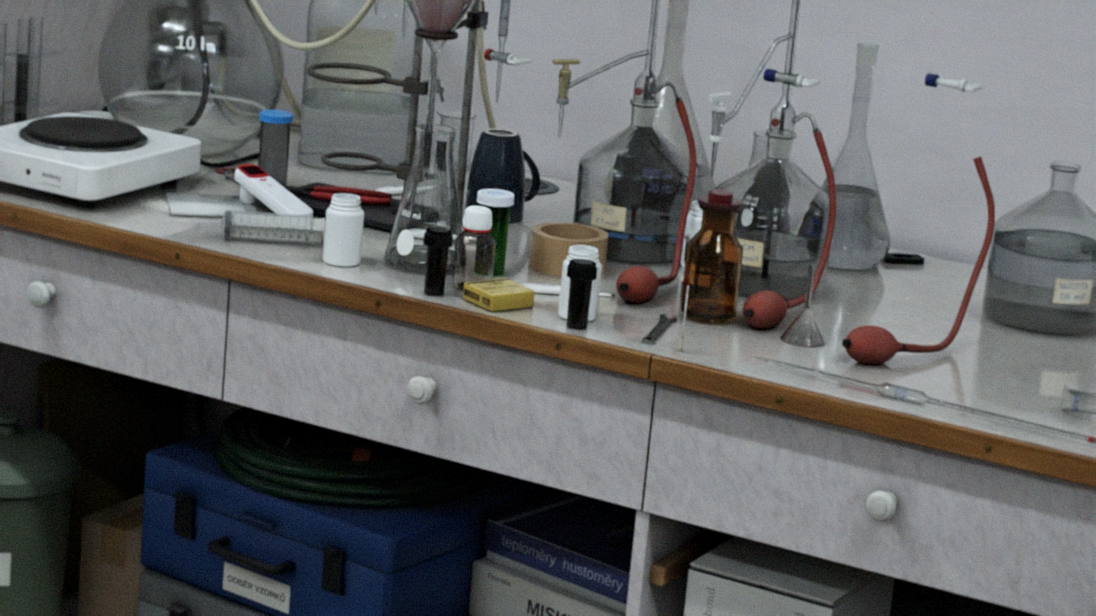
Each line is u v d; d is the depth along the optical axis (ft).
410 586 12.027
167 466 12.559
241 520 12.339
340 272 11.382
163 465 12.573
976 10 12.341
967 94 12.438
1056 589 10.084
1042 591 10.111
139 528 13.111
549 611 12.130
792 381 10.459
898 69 12.570
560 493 13.860
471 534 12.321
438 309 11.026
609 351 10.695
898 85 12.586
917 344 10.888
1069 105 12.225
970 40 12.382
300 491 12.161
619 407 10.798
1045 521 10.052
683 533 11.197
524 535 12.225
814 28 12.725
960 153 12.509
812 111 12.810
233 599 12.453
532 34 13.425
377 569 11.906
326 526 12.041
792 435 10.467
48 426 13.699
